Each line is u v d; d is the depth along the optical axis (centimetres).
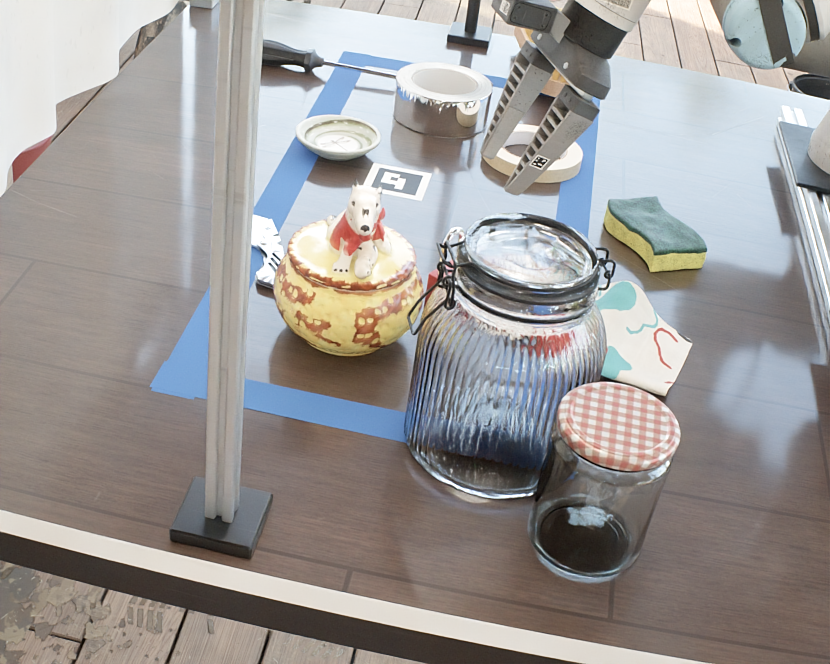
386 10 435.6
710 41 443.5
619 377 99.2
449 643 80.3
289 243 99.1
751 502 88.1
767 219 127.2
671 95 154.5
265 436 90.9
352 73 150.7
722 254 119.7
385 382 97.6
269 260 110.5
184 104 139.4
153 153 128.3
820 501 88.5
